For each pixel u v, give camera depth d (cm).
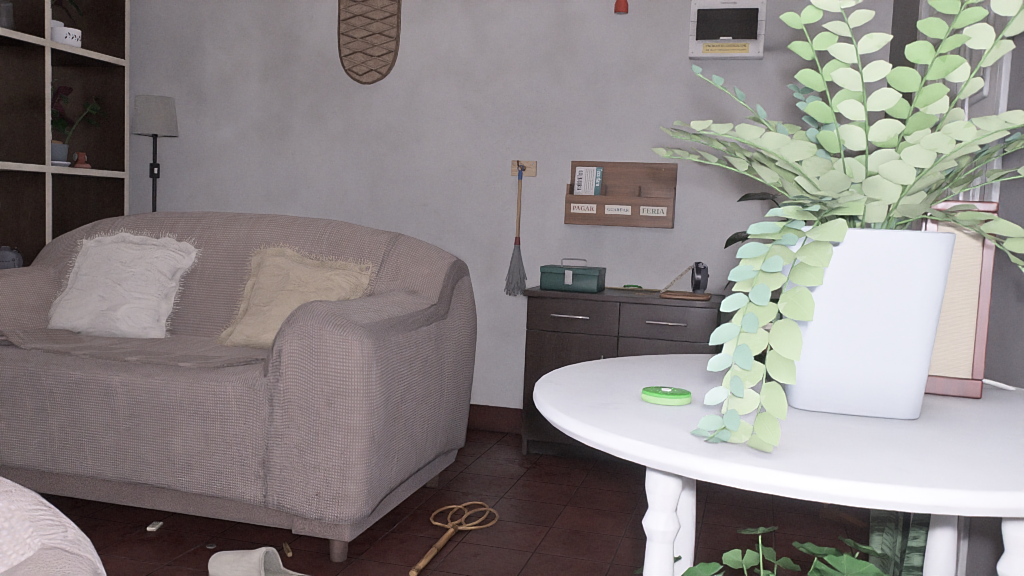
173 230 286.2
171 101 353.5
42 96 332.4
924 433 80.7
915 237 82.8
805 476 65.5
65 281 285.8
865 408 86.5
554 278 316.4
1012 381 139.4
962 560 159.7
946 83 206.3
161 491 224.7
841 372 86.6
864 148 82.2
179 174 386.2
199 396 212.9
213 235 281.9
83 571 68.9
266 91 372.4
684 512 112.5
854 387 86.5
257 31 371.5
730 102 323.9
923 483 64.6
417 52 353.8
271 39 370.1
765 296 71.9
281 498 210.8
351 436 205.8
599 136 337.3
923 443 76.8
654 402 88.4
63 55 351.2
